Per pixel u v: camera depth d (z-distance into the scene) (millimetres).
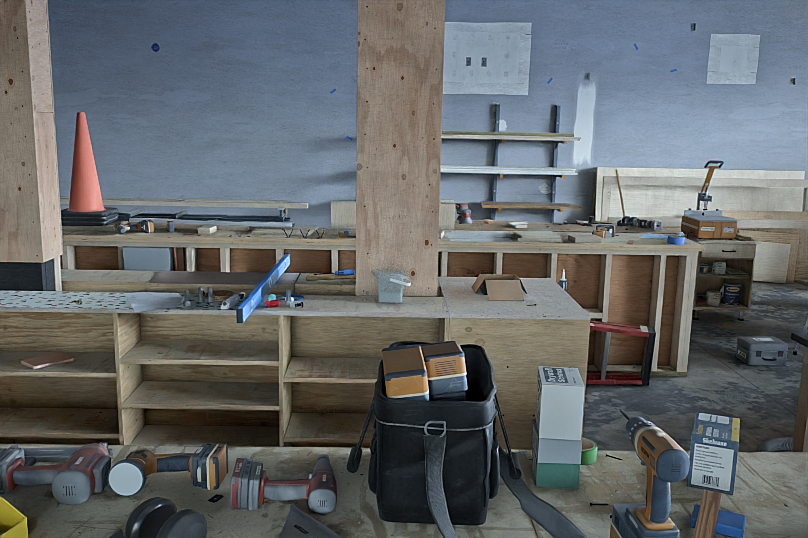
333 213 5798
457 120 9088
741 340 5954
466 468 1549
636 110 9106
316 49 8906
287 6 8811
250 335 3557
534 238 5386
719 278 7644
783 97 9110
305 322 3550
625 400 5061
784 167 9266
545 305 3428
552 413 1724
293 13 8826
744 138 9192
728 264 7566
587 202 9300
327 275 3839
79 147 5437
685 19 8921
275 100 9005
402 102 3389
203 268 5482
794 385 5422
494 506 1673
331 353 3581
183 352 3372
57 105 8969
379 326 3561
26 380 3577
